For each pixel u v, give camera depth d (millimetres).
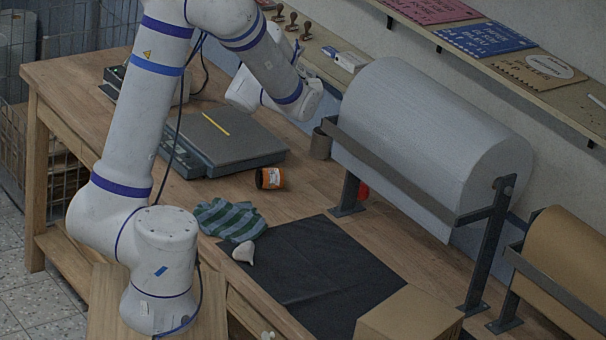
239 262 3131
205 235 3223
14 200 4671
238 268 3107
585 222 2941
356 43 3552
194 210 3241
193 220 2709
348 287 3105
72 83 3920
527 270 2802
